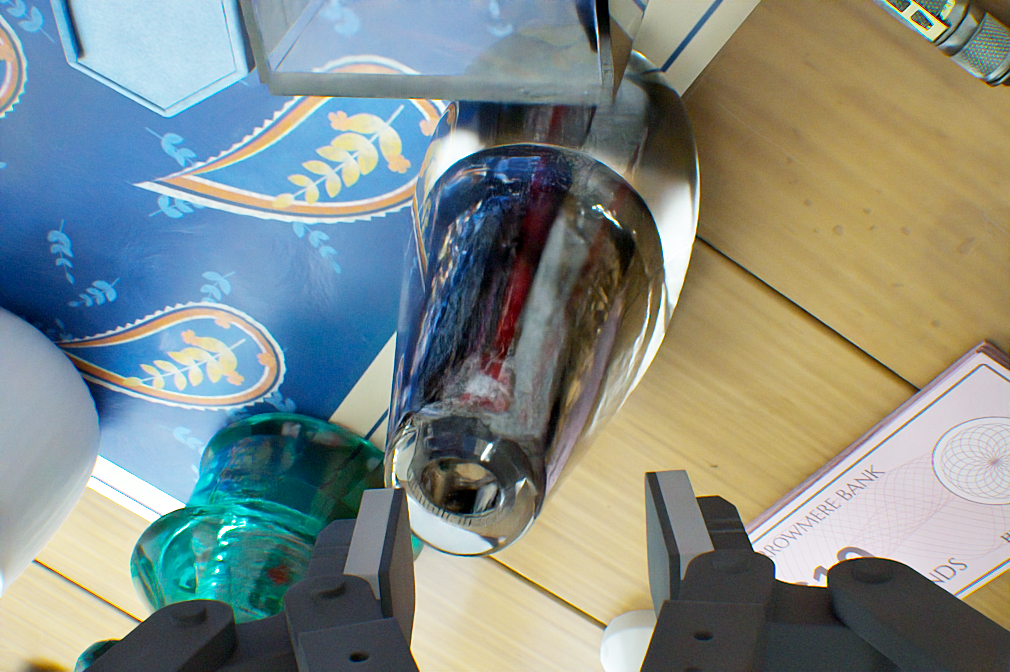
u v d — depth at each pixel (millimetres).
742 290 400
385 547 210
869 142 359
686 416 438
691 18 348
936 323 390
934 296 385
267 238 432
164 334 472
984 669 160
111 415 508
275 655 187
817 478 436
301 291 443
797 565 463
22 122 426
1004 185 356
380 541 212
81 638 618
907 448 417
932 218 369
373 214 415
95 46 340
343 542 223
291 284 442
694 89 362
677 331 416
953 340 393
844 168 366
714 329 412
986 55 320
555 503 479
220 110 404
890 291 387
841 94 352
